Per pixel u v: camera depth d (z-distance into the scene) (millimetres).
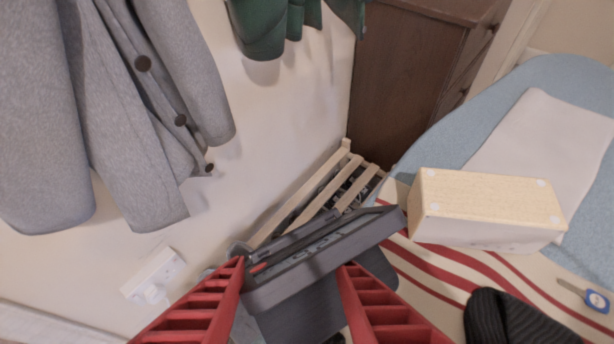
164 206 456
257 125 846
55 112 297
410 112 1055
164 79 418
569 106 538
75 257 597
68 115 307
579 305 344
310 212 1108
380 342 102
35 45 249
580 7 1671
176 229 795
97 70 313
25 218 384
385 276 214
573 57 631
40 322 594
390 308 115
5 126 297
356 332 117
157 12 345
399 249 392
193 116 455
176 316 111
